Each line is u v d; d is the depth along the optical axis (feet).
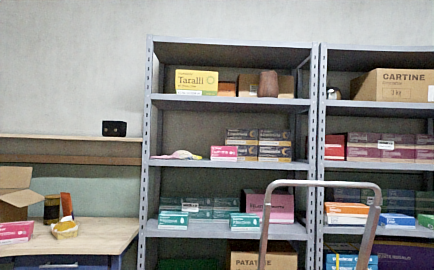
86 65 6.561
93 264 4.613
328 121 6.737
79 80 6.546
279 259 5.314
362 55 5.560
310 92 5.242
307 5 6.788
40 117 6.493
